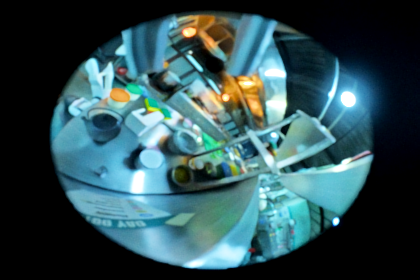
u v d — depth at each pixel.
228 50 0.862
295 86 1.214
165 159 0.340
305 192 0.183
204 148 0.756
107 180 0.100
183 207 0.079
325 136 0.175
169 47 0.781
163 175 0.282
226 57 1.121
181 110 1.559
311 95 0.955
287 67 0.900
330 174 0.069
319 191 0.095
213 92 2.351
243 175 0.303
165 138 0.410
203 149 0.728
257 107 2.336
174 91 2.079
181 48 1.189
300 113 0.289
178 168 0.340
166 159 0.345
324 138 0.183
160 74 1.478
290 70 0.816
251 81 1.512
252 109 2.681
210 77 3.362
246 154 0.449
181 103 1.433
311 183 0.150
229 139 3.241
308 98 1.092
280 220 1.083
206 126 2.139
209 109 2.483
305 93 1.092
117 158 0.163
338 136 0.629
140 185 0.181
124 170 0.165
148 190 0.191
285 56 0.596
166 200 0.128
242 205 0.057
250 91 1.891
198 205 0.090
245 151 0.463
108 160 0.133
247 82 1.627
